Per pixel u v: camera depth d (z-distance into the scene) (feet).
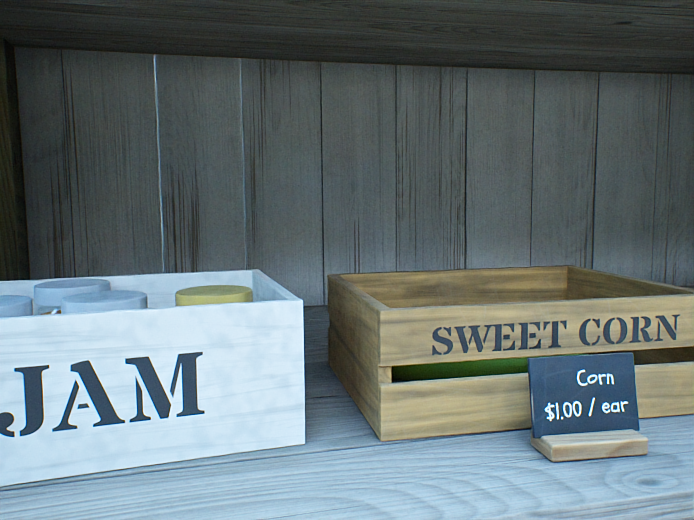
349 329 2.047
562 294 2.610
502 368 2.101
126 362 1.525
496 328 1.730
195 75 3.493
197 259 3.590
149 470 1.548
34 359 1.466
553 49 3.415
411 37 3.100
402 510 1.335
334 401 2.026
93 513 1.344
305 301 3.776
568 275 2.594
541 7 2.635
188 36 3.057
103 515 1.335
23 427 1.473
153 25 2.847
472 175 3.956
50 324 1.469
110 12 2.647
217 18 2.737
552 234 4.138
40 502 1.398
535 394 1.617
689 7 2.690
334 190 3.748
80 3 2.535
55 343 1.476
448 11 2.667
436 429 1.722
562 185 4.121
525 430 1.773
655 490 1.423
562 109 4.068
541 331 1.761
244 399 1.622
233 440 1.623
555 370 1.632
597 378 1.650
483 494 1.403
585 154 4.140
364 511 1.333
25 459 1.481
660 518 1.413
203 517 1.318
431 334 1.692
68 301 1.624
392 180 3.830
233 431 1.621
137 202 3.488
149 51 3.357
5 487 1.474
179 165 3.517
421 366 2.091
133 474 1.539
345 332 2.112
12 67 3.209
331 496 1.399
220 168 3.573
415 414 1.705
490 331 1.728
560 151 4.093
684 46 3.417
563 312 1.769
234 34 3.009
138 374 1.538
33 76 3.305
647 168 4.263
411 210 3.881
